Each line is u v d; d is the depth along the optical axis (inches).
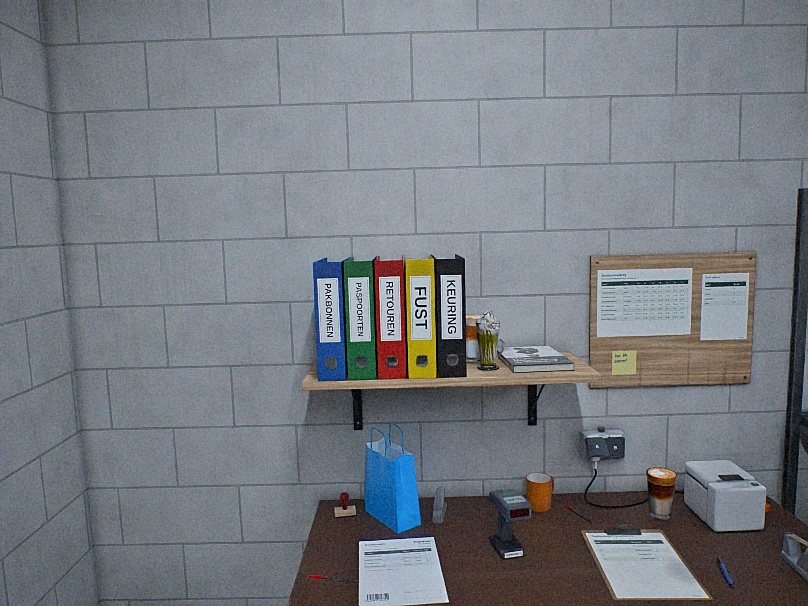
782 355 73.82
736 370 73.57
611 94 70.01
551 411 74.68
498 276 72.62
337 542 65.12
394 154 70.85
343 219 71.78
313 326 73.36
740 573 56.95
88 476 75.71
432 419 74.79
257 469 75.59
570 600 53.80
